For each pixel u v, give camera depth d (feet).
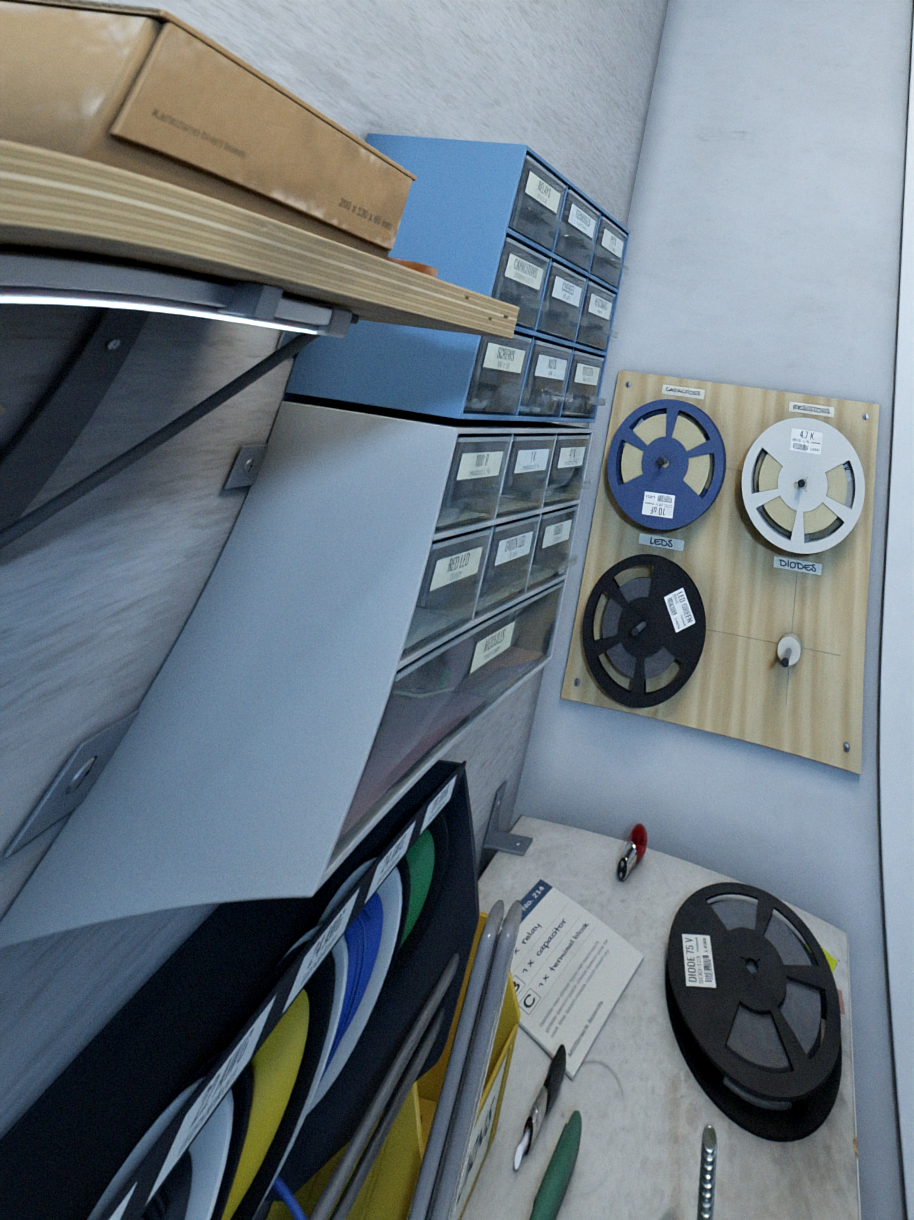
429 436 1.826
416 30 2.376
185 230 0.816
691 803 3.441
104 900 1.643
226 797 1.647
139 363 1.567
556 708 3.634
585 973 2.883
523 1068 2.688
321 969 2.028
